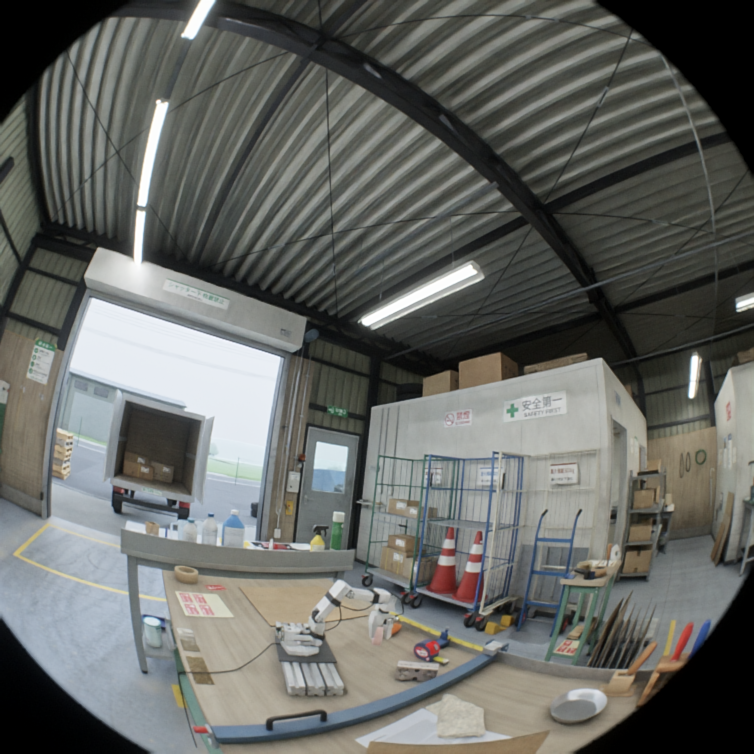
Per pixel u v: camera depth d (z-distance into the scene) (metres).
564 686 0.407
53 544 1.795
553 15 0.758
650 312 3.832
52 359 2.773
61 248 2.924
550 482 2.682
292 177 2.739
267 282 4.582
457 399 4.074
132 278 3.246
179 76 1.474
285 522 4.264
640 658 0.284
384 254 3.089
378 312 2.856
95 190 2.511
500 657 0.653
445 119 1.862
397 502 3.782
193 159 2.424
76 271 3.183
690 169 1.374
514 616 2.340
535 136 1.903
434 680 0.555
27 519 1.890
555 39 0.975
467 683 0.552
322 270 4.372
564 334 5.093
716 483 2.984
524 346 5.779
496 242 3.328
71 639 0.742
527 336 5.200
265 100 1.876
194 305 3.703
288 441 4.527
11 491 2.004
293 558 1.558
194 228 3.545
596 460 2.294
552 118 1.695
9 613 0.467
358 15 1.151
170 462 5.995
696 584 1.389
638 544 2.541
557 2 0.638
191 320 3.930
